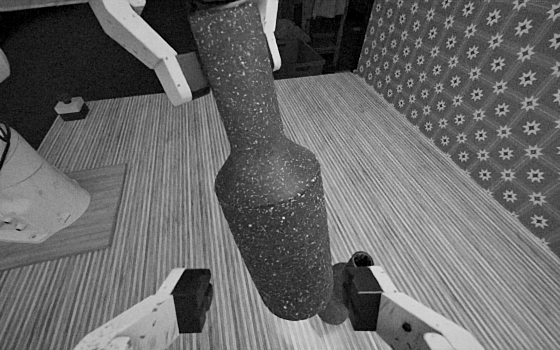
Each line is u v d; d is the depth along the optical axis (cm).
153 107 92.2
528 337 43.1
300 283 16.1
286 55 219.8
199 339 42.2
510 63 55.0
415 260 52.5
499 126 59.7
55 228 54.0
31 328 43.0
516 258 53.1
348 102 96.7
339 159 74.0
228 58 9.3
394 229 57.6
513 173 58.7
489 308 46.2
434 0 69.8
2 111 237.6
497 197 63.4
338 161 73.4
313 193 13.0
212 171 69.8
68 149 75.3
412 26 78.8
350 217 59.8
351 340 42.4
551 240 54.0
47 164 51.1
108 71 300.3
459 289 48.5
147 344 7.5
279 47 212.6
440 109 74.7
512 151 58.0
